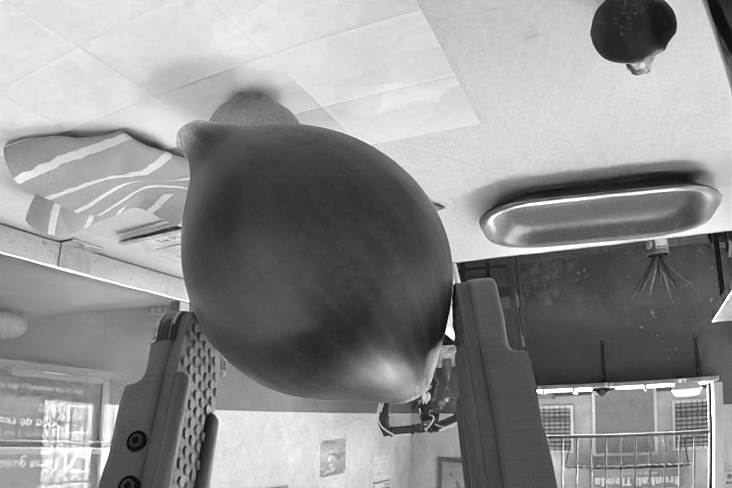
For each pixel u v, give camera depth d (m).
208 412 0.156
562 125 0.300
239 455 2.486
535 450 0.106
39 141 0.320
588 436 3.560
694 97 0.254
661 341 3.353
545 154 0.337
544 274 3.896
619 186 0.359
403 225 0.124
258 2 0.214
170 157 0.340
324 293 0.117
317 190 0.120
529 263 3.973
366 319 0.120
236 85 0.276
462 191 0.404
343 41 0.238
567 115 0.289
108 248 0.583
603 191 0.354
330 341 0.121
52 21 0.221
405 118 0.303
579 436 3.593
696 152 0.312
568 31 0.219
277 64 0.257
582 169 0.354
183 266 0.139
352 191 0.121
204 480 0.143
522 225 0.460
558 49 0.233
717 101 0.253
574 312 3.722
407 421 4.154
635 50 0.179
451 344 3.118
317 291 0.117
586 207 0.413
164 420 0.130
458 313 0.137
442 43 0.237
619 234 0.440
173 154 0.344
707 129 0.283
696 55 0.219
